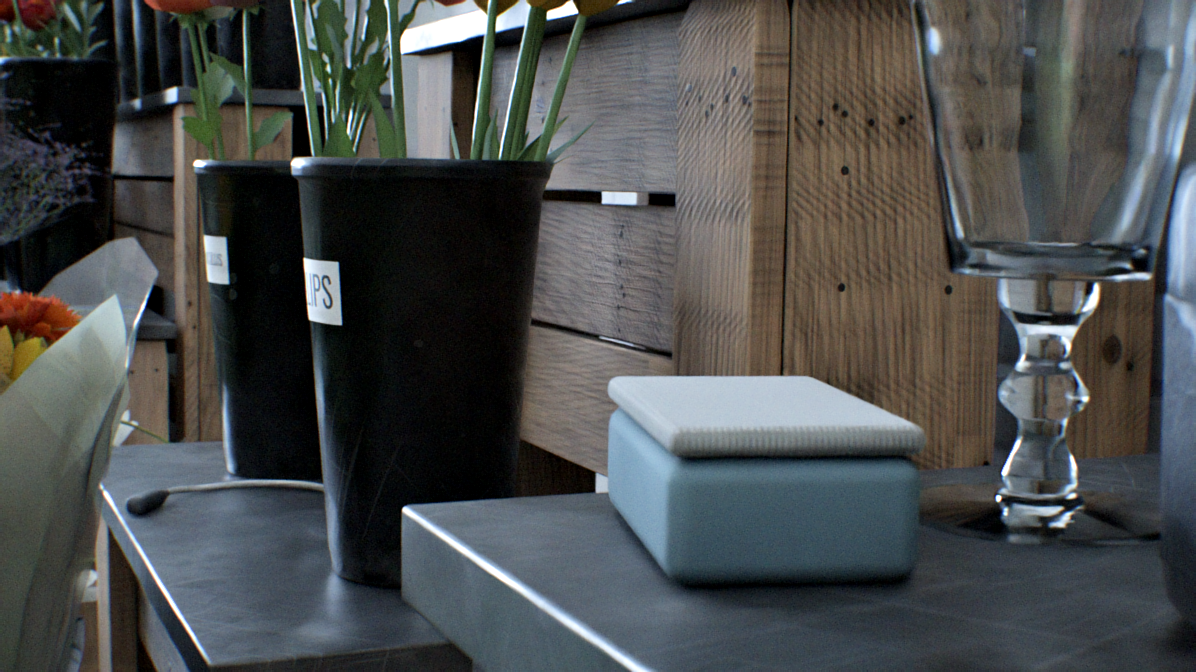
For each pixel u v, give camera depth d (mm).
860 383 899
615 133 1081
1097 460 540
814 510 361
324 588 899
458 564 402
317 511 1104
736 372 882
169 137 2718
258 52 2498
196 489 1155
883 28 885
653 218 1081
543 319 1272
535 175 898
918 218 905
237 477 1222
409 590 443
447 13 2318
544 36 1208
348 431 895
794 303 878
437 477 890
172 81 3030
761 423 364
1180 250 322
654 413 381
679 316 945
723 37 887
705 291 914
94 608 2444
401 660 793
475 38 1238
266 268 1182
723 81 889
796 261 876
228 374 1213
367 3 2716
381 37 1266
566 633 337
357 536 904
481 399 895
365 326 878
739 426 359
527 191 899
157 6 1176
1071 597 359
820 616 340
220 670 758
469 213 871
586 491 1485
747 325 870
